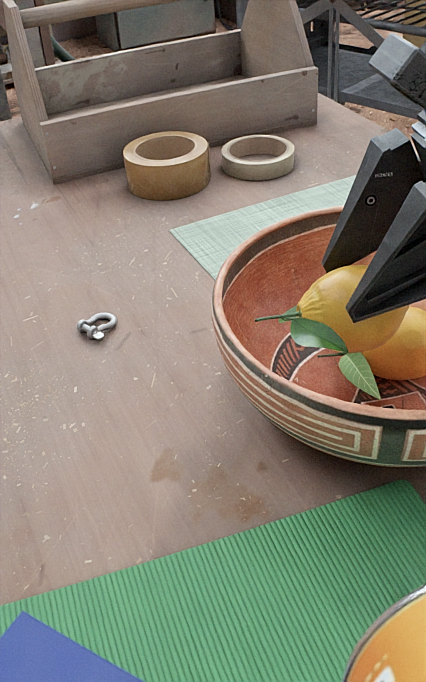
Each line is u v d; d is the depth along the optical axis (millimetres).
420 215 387
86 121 891
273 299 605
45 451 549
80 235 812
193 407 577
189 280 723
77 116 885
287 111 994
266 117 987
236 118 970
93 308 696
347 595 431
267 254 594
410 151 445
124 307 694
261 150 951
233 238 780
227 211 832
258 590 438
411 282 429
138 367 621
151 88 1152
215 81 1179
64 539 482
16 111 3362
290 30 988
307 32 2161
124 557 468
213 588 442
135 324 670
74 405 588
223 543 468
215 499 501
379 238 480
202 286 713
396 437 417
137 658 407
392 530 466
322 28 2191
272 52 1063
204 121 954
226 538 471
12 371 629
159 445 546
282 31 1012
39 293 724
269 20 1039
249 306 585
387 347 535
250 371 456
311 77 976
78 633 422
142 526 487
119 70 1114
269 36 1056
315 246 618
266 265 598
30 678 200
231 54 1169
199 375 607
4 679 200
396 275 432
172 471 525
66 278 742
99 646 415
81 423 571
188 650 409
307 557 455
